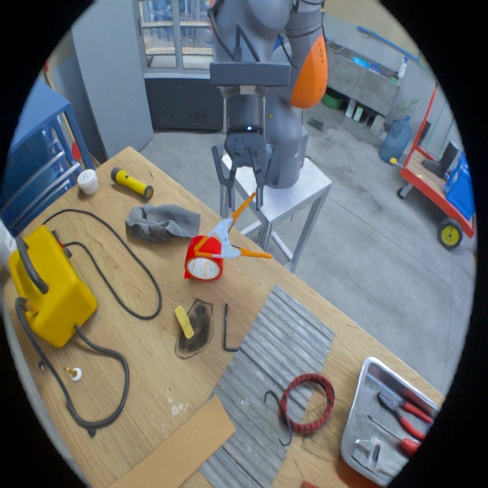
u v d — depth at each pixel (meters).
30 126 0.543
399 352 1.358
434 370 1.289
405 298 1.569
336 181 2.205
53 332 0.408
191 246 0.521
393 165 2.472
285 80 0.308
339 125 2.826
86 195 0.706
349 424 0.393
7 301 0.492
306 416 0.433
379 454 0.379
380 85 2.396
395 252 1.791
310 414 0.435
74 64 1.422
